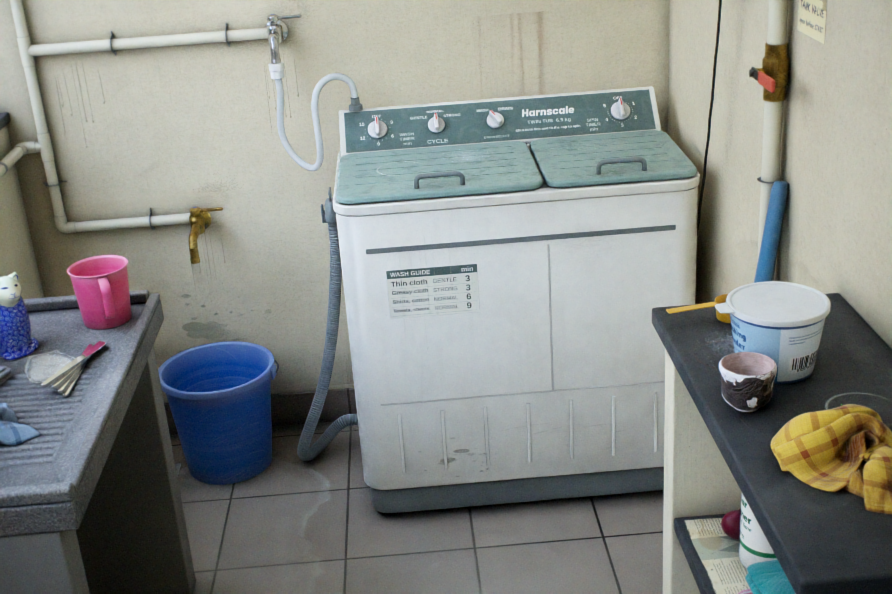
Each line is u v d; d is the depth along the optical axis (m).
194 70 2.905
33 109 2.893
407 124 2.865
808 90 1.971
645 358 2.675
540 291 2.595
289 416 3.288
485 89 2.963
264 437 3.042
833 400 1.576
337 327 2.957
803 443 1.411
